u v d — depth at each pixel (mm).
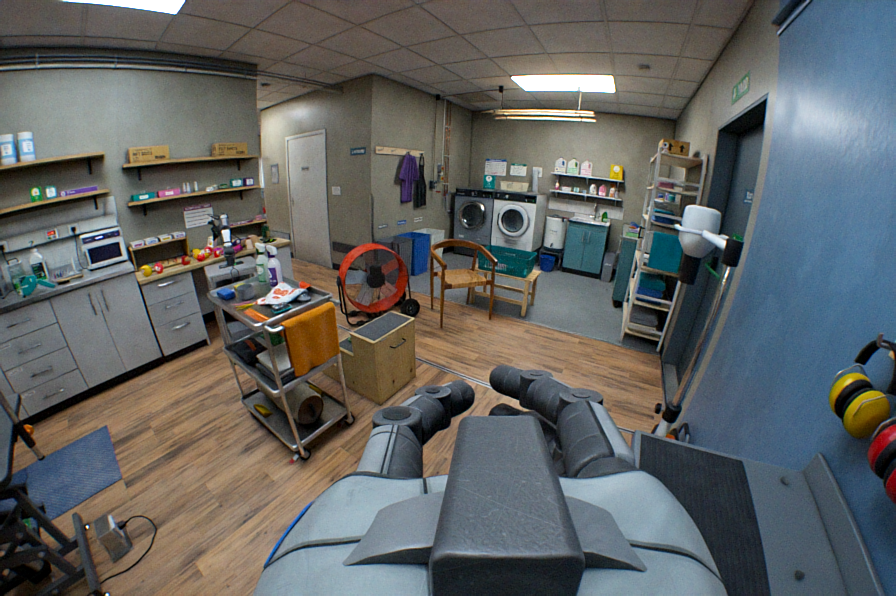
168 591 668
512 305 3584
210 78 2096
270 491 1238
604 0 1386
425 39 2264
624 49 2010
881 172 358
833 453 399
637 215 4542
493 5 1648
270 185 4845
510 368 157
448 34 2157
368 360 1826
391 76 3325
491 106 4862
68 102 1159
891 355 301
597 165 4607
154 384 1760
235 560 883
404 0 1602
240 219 2846
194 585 731
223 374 2021
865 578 183
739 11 1054
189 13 1262
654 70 2278
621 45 1951
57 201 1267
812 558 285
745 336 1036
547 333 2979
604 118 4289
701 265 2114
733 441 886
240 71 2293
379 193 3855
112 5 853
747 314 1059
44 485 772
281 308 1263
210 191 2334
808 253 669
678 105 3096
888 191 341
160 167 1987
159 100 1782
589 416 92
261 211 3043
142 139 1774
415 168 4197
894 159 313
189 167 2224
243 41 1879
